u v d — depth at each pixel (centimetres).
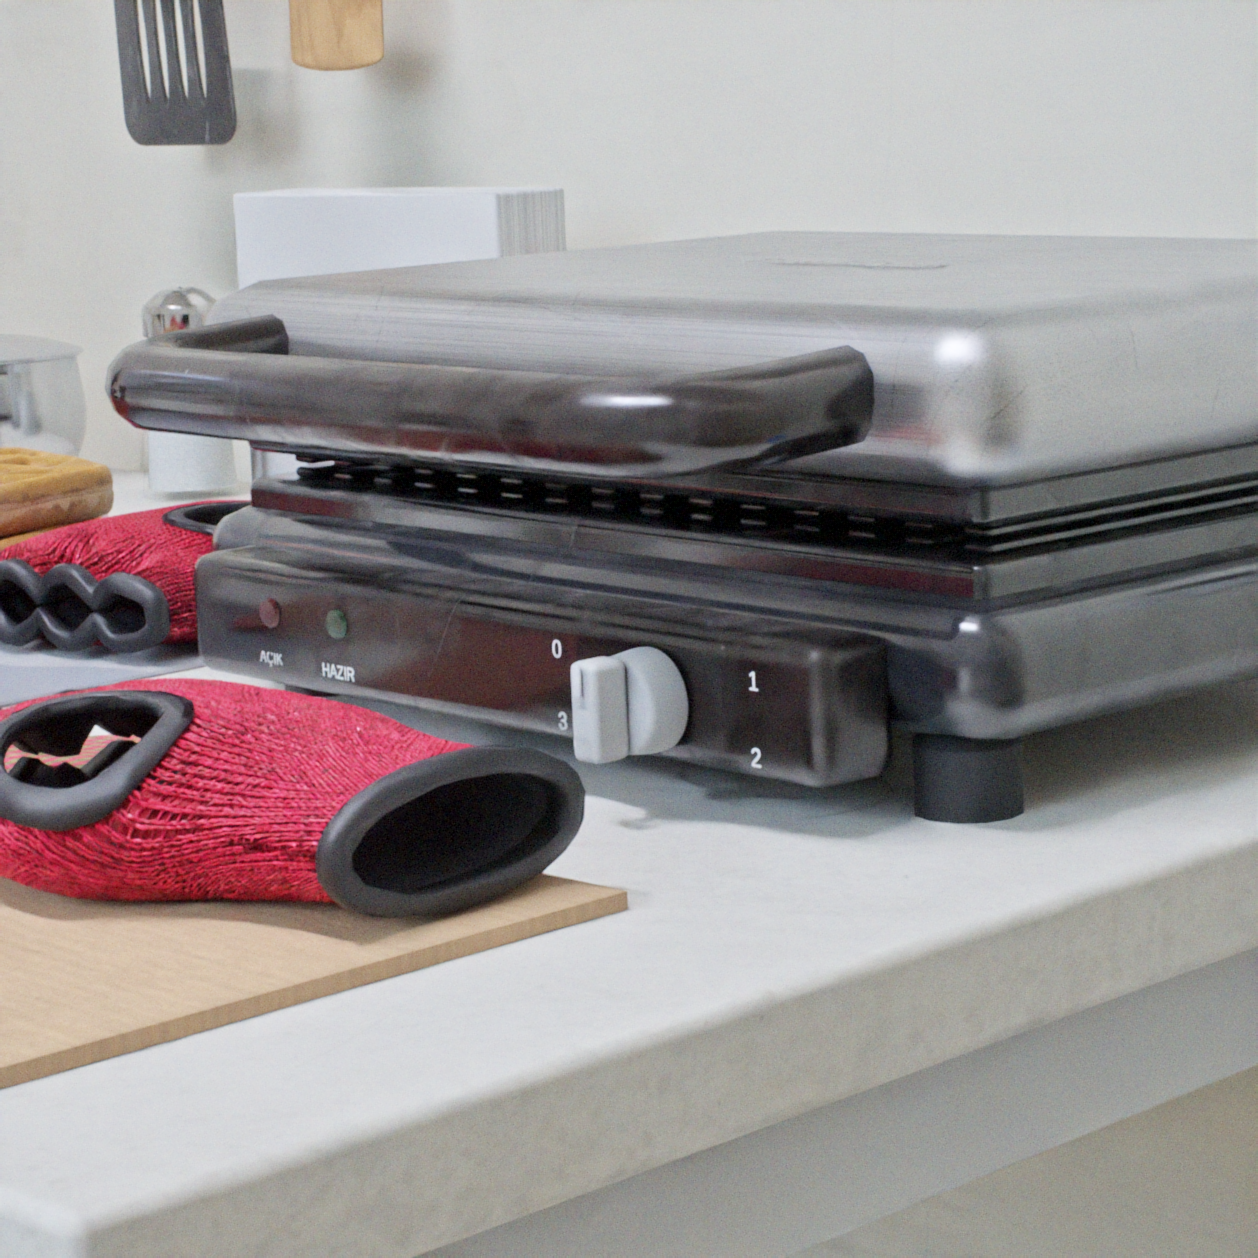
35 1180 55.0
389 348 88.1
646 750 77.7
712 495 81.2
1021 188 116.0
